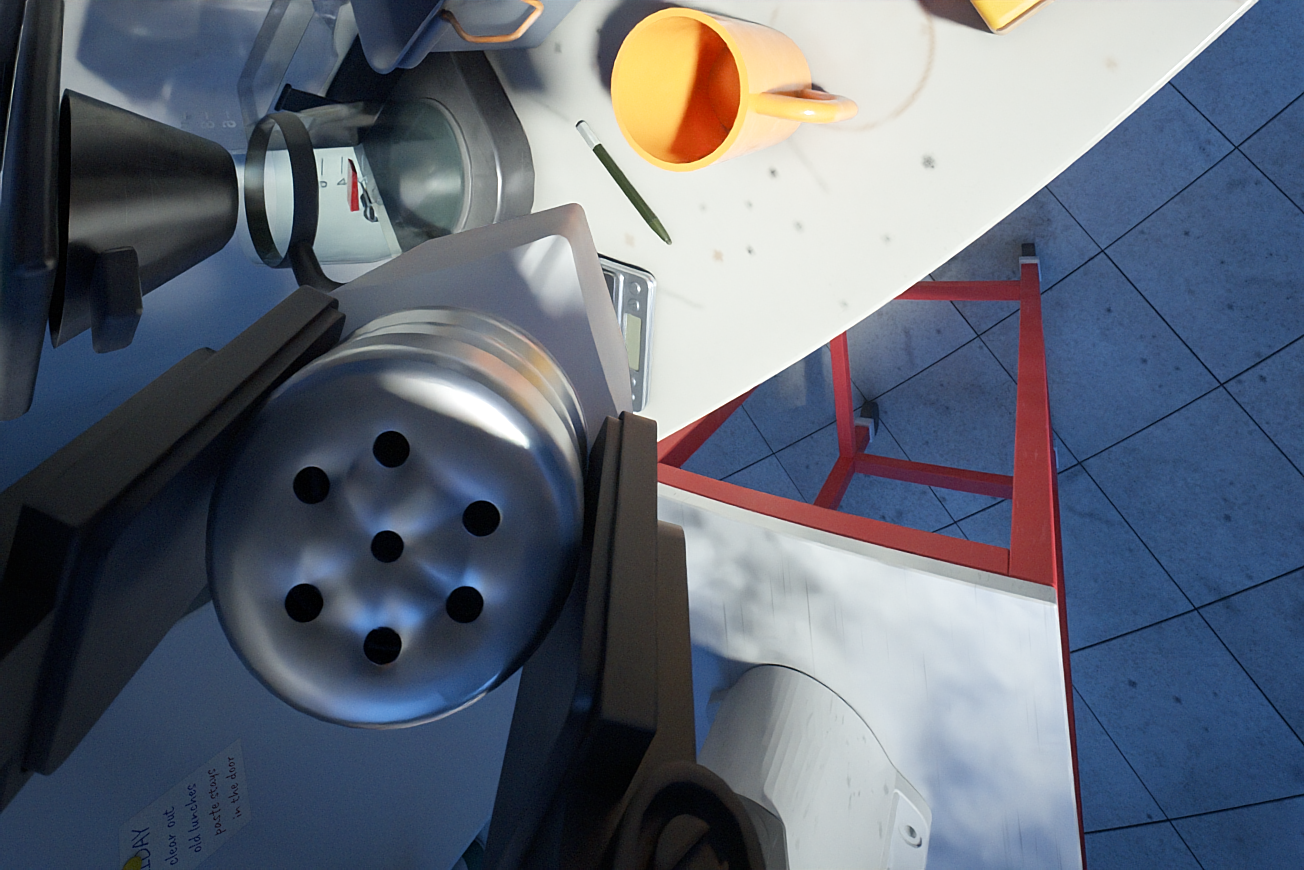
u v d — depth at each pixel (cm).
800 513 39.5
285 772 62.6
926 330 105.2
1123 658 76.9
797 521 38.6
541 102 45.0
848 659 33.2
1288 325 73.5
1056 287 93.7
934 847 28.1
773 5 35.2
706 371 34.5
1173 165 86.1
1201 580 73.5
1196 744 69.4
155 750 57.1
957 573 31.2
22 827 47.2
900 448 103.9
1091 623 80.5
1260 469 72.2
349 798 64.2
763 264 33.4
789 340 31.8
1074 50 25.8
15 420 74.5
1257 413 73.8
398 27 37.2
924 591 31.4
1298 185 75.6
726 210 35.2
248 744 62.5
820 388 115.0
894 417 105.6
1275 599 68.0
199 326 88.1
